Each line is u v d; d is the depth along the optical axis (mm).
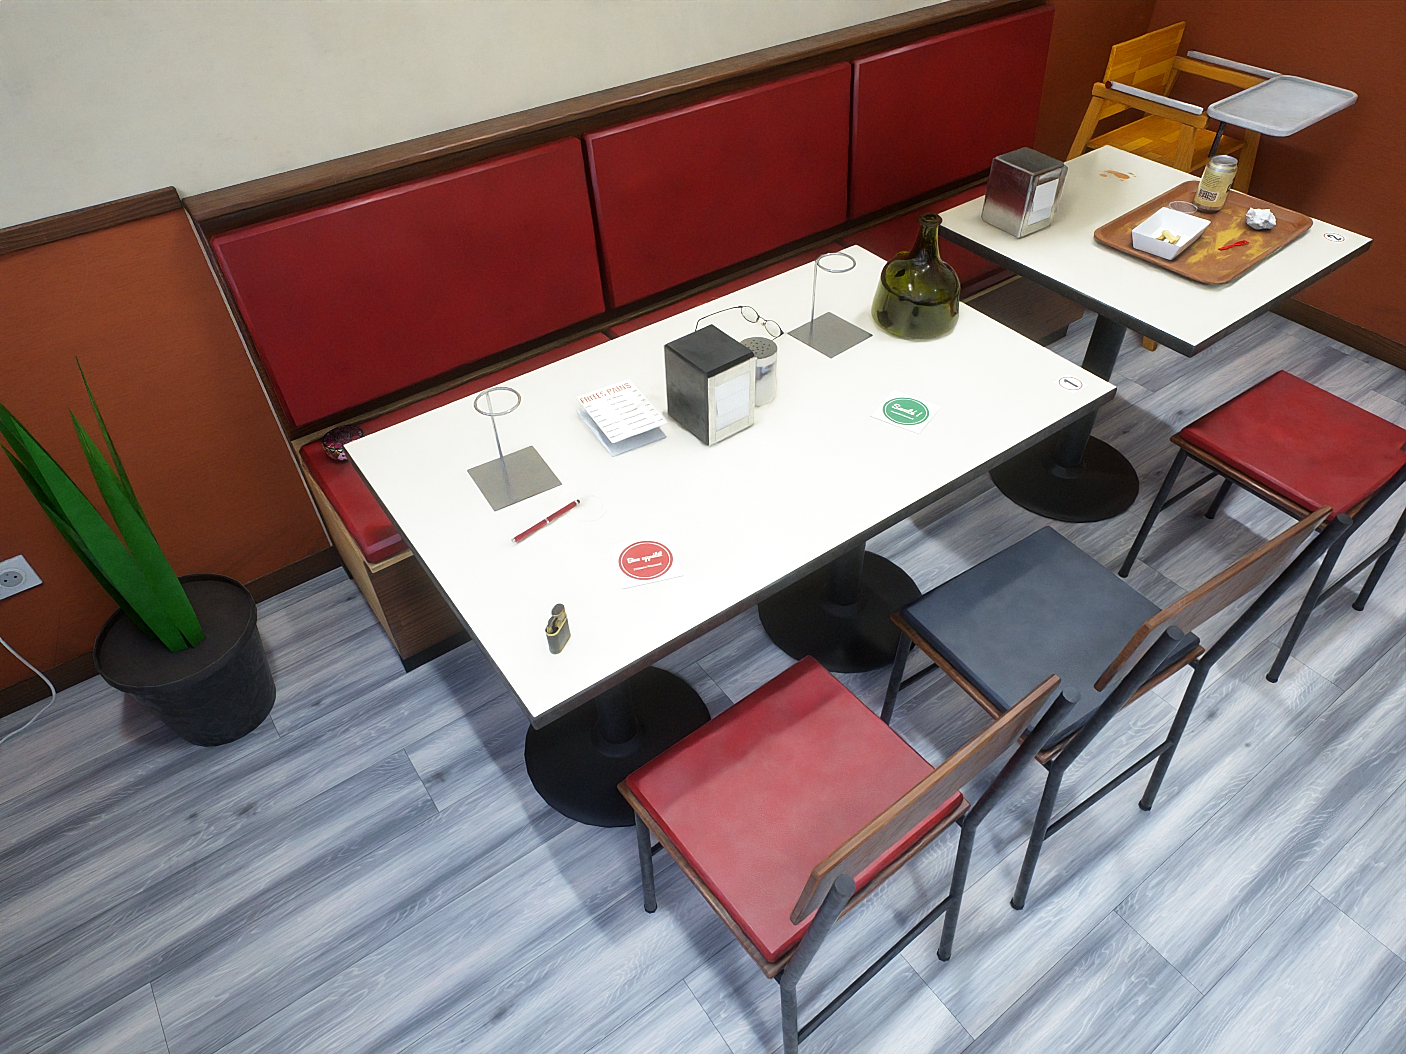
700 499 1457
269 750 2001
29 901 1767
